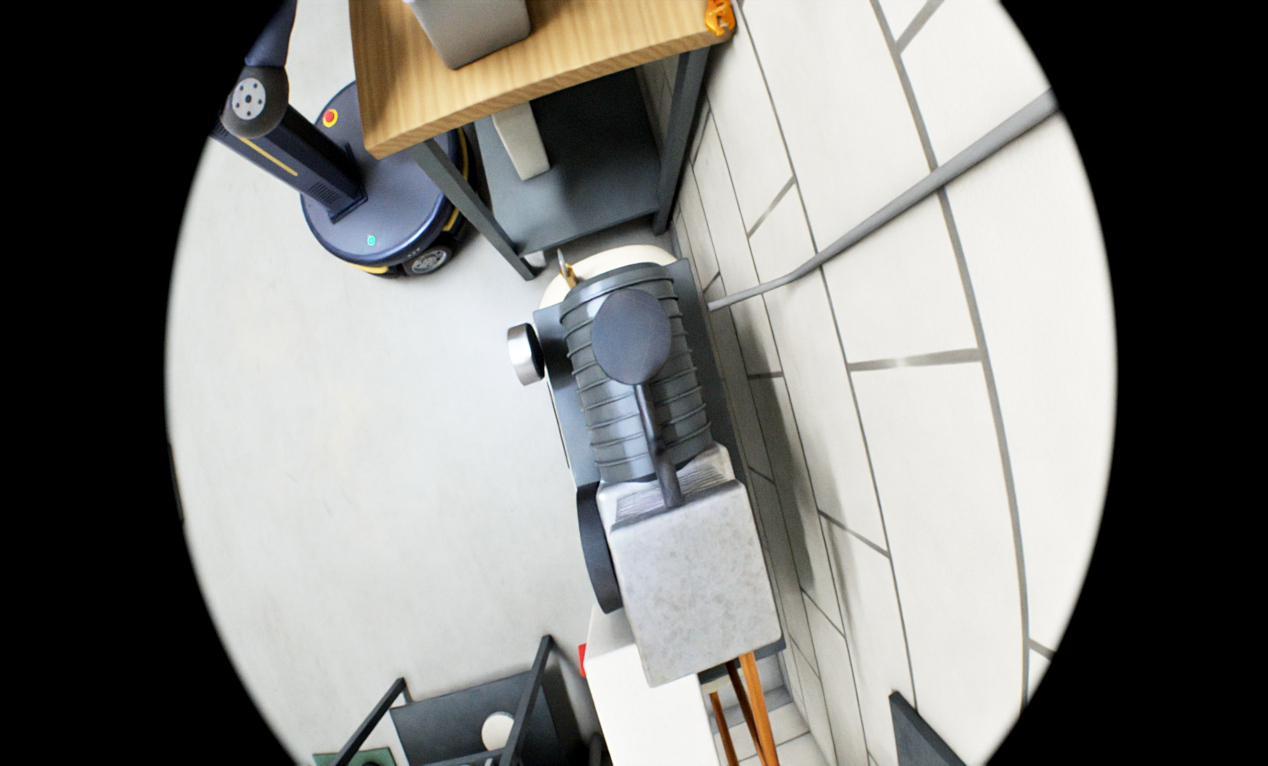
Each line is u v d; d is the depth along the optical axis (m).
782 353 0.738
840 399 0.572
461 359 1.407
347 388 1.390
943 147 0.296
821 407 0.637
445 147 1.162
